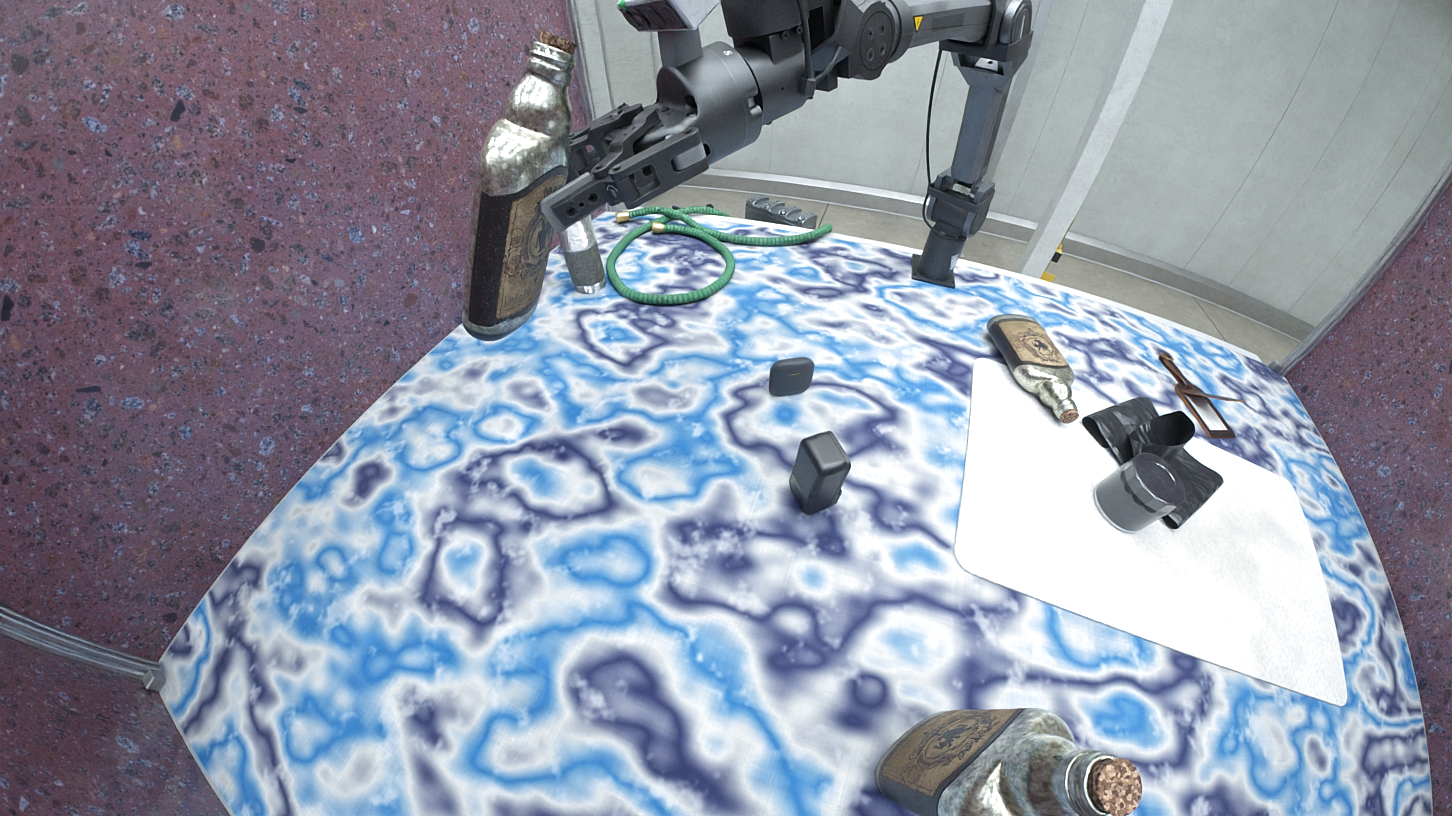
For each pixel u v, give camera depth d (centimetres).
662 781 24.9
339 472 43.1
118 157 16.8
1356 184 103.3
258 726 24.4
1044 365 45.0
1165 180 176.8
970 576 33.5
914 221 261.2
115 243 19.0
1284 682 21.2
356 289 44.0
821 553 35.9
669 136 21.0
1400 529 22.7
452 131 48.6
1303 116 105.1
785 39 21.4
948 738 19.7
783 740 26.4
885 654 30.0
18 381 13.3
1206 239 184.9
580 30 59.6
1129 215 202.5
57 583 16.7
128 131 16.7
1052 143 196.3
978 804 13.7
